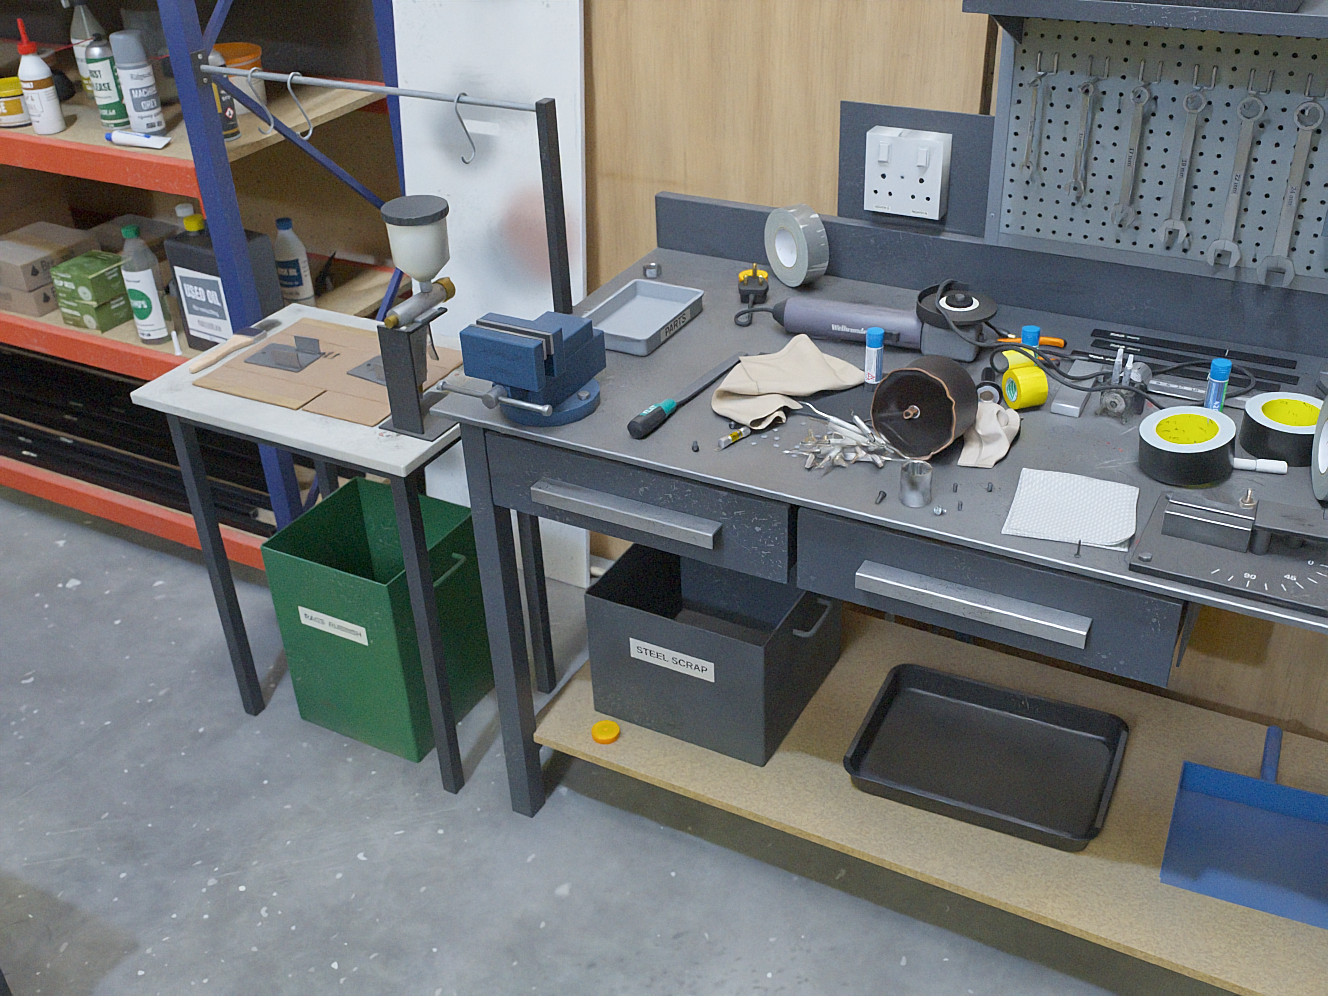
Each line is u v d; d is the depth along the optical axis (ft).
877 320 6.970
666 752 7.780
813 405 6.541
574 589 10.177
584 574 10.119
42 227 10.535
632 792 8.345
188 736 8.959
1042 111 6.865
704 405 6.621
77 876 7.956
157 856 8.063
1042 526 5.574
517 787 8.108
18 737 9.024
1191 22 5.609
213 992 7.217
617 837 8.034
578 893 7.685
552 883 7.756
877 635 8.607
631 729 7.958
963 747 7.691
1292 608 5.057
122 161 8.622
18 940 7.571
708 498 6.250
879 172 7.390
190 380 7.919
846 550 6.007
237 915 7.656
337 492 8.856
